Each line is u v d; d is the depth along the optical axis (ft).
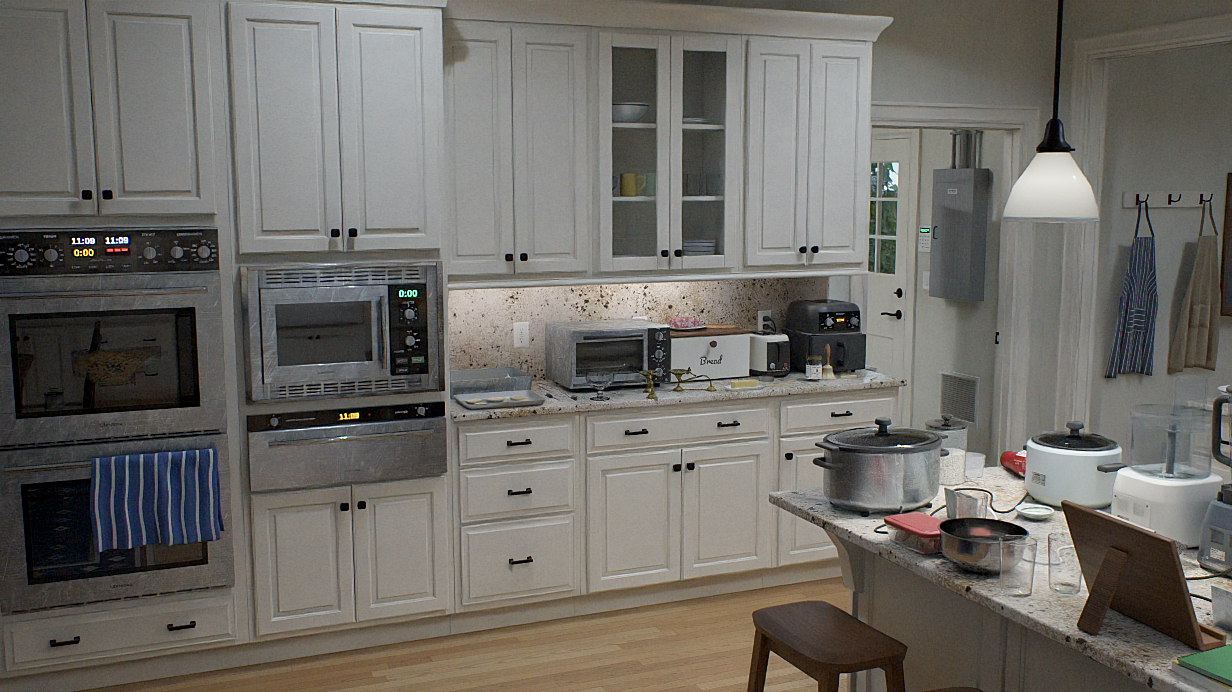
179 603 13.906
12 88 12.557
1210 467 15.474
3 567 13.023
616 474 15.894
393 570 14.848
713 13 16.444
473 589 15.290
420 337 14.548
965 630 9.931
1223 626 7.678
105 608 13.645
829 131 17.531
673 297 18.094
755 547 16.906
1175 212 21.925
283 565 14.308
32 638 13.318
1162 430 22.501
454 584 15.257
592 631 15.694
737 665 14.576
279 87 13.594
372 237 14.216
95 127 12.916
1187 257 22.184
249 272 13.724
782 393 16.660
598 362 16.779
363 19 13.854
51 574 13.307
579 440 15.682
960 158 22.596
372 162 14.108
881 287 25.501
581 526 15.845
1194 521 9.245
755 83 16.955
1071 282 20.306
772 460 16.871
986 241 22.322
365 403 14.509
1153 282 21.572
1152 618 7.599
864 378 17.561
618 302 17.751
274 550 14.268
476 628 15.713
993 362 22.326
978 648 9.794
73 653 13.507
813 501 10.745
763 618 10.369
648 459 16.028
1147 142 21.448
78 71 12.774
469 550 15.201
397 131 14.175
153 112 13.116
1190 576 8.674
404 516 14.814
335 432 14.280
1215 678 6.717
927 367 24.181
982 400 22.673
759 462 16.712
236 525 14.096
